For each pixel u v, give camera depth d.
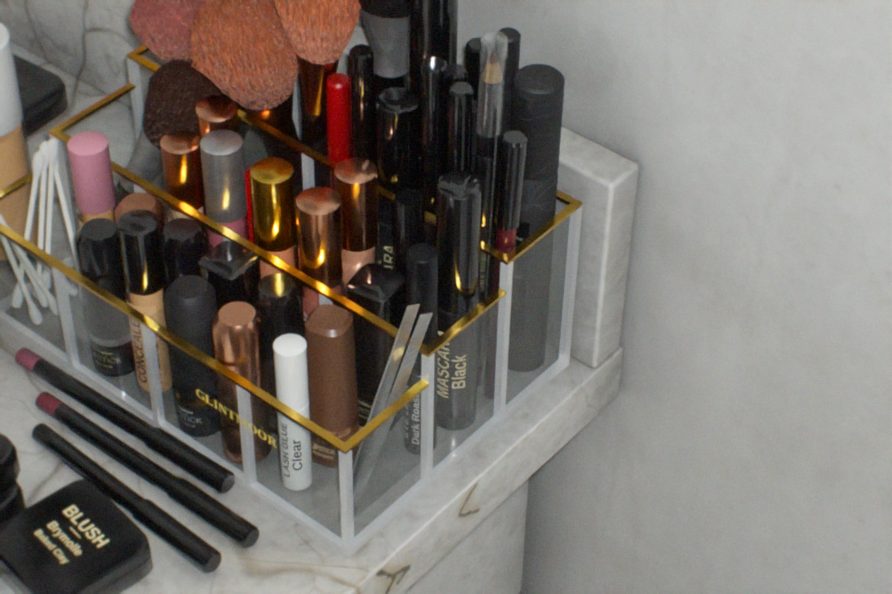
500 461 0.756
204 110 0.748
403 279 0.718
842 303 0.708
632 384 0.816
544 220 0.731
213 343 0.708
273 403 0.691
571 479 0.884
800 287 0.718
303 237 0.715
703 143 0.712
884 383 0.715
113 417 0.757
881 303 0.694
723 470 0.806
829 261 0.701
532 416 0.772
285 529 0.724
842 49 0.645
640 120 0.728
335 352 0.701
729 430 0.790
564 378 0.790
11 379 0.783
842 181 0.676
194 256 0.737
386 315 0.714
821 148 0.674
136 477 0.743
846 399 0.733
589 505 0.885
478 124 0.705
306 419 0.685
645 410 0.820
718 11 0.672
